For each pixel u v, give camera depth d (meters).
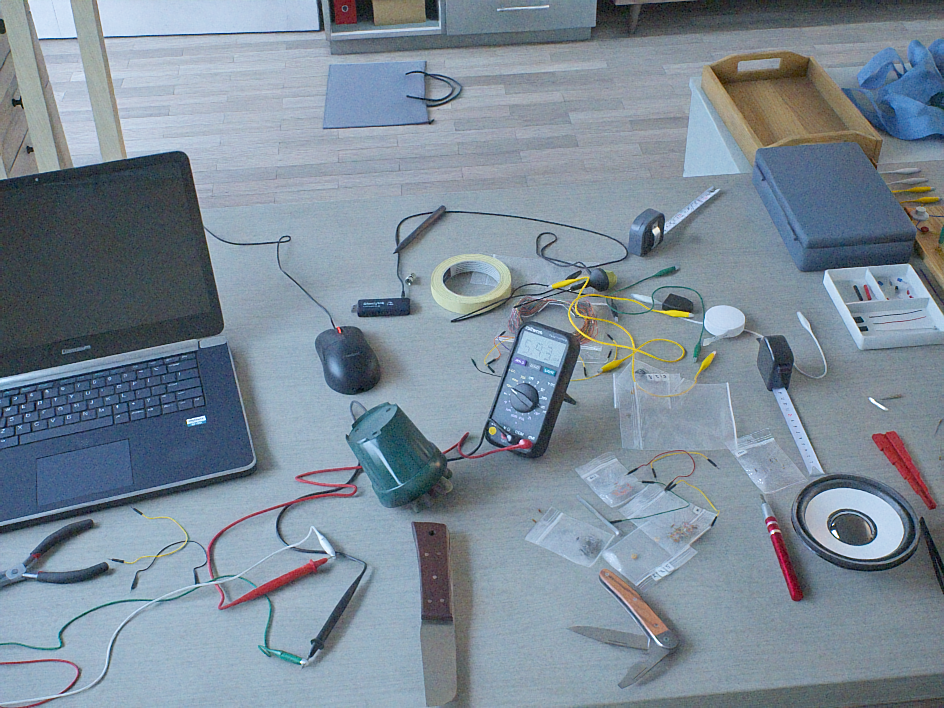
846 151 1.769
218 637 1.175
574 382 1.463
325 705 1.111
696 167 2.221
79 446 1.369
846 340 1.514
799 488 1.314
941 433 1.376
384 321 1.568
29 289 1.453
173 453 1.356
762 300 1.584
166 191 1.480
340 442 1.389
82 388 1.450
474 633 1.171
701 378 1.463
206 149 3.450
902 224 1.613
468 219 1.756
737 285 1.612
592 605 1.194
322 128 3.532
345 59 3.894
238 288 1.634
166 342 1.499
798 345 1.508
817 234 1.599
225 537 1.278
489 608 1.195
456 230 1.734
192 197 1.489
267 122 3.569
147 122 3.588
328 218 1.767
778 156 1.763
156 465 1.342
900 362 1.477
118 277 1.477
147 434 1.382
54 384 1.460
